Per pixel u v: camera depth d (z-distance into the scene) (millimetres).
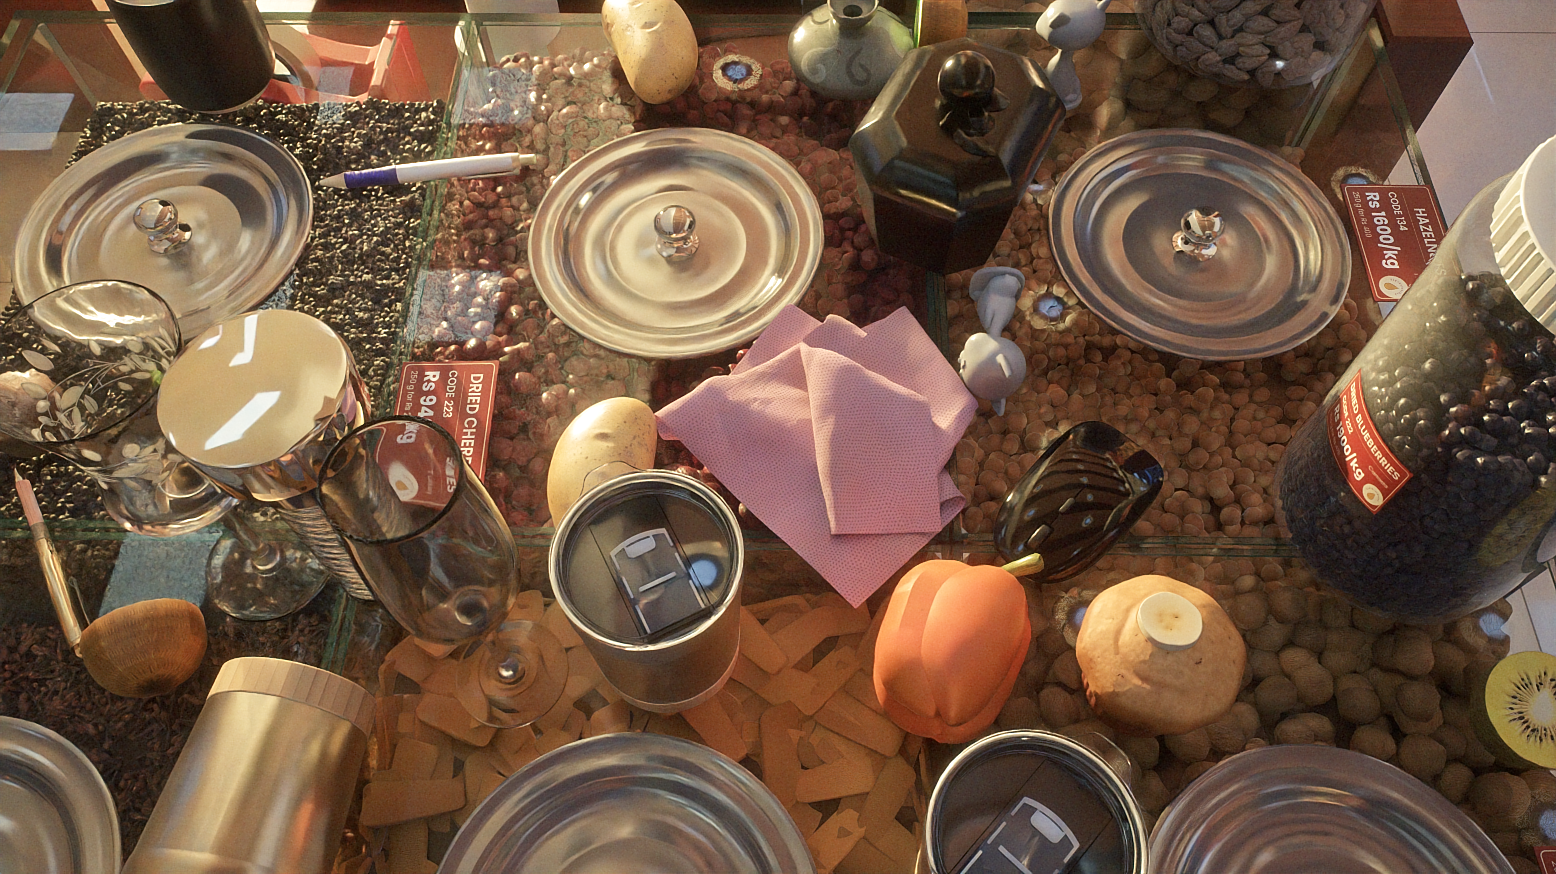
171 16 724
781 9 1139
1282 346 696
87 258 753
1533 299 434
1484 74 2078
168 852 480
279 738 512
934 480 636
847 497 634
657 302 730
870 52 774
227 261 750
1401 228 742
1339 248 734
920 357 673
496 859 558
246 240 759
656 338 705
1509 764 556
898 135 667
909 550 633
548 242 743
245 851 484
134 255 752
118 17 731
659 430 660
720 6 1143
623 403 634
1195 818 560
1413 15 836
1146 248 747
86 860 556
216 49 754
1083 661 550
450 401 684
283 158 782
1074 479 628
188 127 797
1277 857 560
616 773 575
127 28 736
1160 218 759
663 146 784
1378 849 562
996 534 623
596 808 575
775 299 719
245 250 755
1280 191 761
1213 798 565
